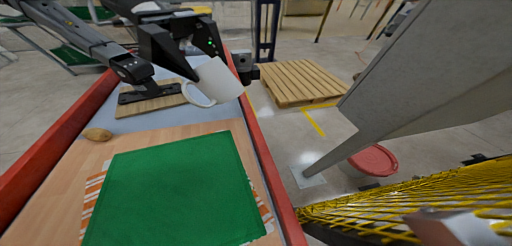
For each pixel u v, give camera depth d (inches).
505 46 6.06
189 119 16.33
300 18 228.45
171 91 18.99
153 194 10.46
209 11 78.54
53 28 12.31
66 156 12.83
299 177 44.04
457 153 50.80
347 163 41.60
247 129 15.43
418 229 5.32
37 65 100.25
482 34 6.51
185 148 13.32
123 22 8.47
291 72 83.47
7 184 9.67
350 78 89.30
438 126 12.87
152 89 17.70
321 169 34.10
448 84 7.86
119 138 14.30
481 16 6.43
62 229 9.09
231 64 23.30
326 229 11.52
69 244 8.58
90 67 98.44
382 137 12.21
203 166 12.05
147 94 17.86
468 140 54.98
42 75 89.97
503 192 9.01
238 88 11.38
